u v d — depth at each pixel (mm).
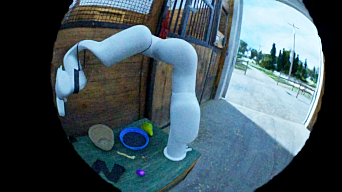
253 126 1741
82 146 245
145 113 1141
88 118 580
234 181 590
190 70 368
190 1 1074
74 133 386
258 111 2422
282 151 846
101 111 702
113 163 296
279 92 5086
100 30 552
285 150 829
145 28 285
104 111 730
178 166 427
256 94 3929
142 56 952
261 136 1407
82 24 396
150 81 1003
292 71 32004
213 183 609
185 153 526
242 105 2709
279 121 1877
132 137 550
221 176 707
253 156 966
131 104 980
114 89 792
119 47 254
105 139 430
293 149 703
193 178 688
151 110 1108
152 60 965
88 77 566
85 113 556
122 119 912
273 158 783
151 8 870
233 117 2054
